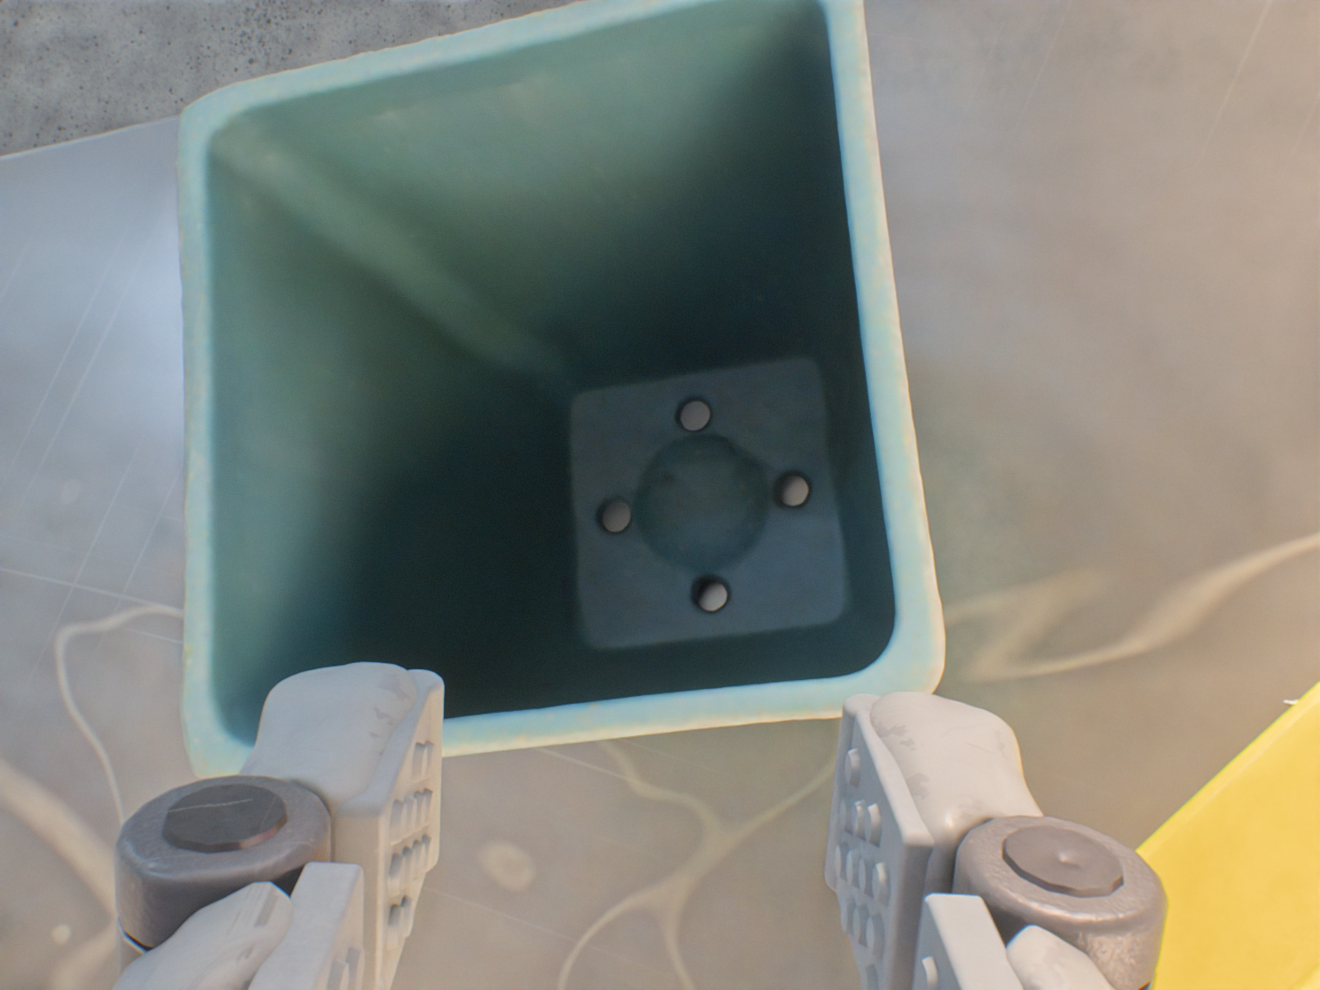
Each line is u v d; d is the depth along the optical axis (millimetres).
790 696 142
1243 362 222
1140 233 231
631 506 242
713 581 237
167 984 77
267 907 82
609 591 240
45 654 278
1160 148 233
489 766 245
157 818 90
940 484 232
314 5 1439
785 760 230
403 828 98
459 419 228
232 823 89
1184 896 175
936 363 236
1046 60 242
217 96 179
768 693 143
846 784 115
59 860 267
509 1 1369
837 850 114
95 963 260
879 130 249
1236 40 233
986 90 244
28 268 301
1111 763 215
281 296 189
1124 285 230
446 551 218
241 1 1469
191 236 176
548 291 229
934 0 251
